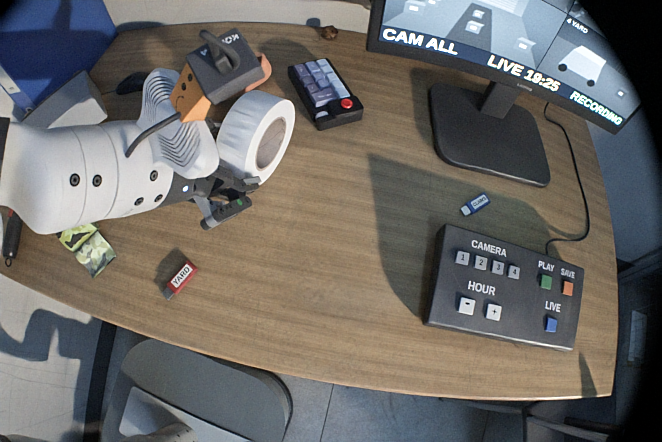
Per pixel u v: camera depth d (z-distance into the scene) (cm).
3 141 12.5
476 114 46.2
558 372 34.7
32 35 35.1
